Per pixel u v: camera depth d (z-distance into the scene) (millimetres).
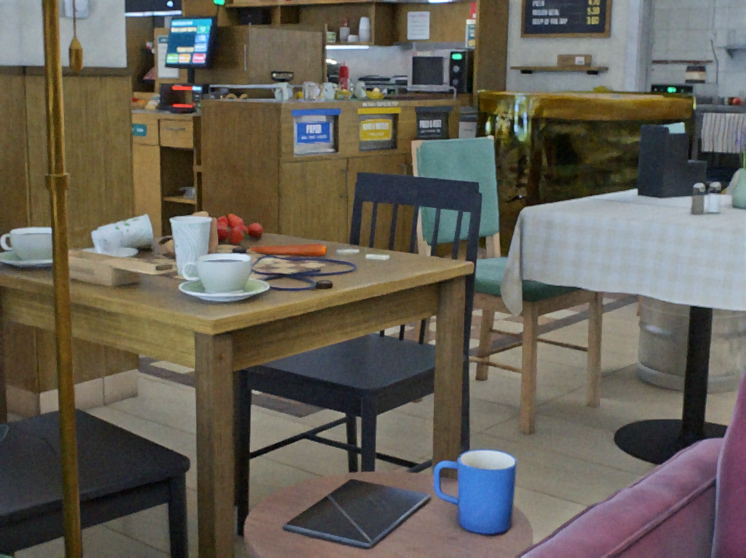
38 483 1788
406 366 2540
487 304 3513
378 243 5809
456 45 8317
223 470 1812
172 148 6154
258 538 1436
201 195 6103
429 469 3140
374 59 8843
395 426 3520
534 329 3402
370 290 2040
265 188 5233
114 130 3584
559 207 3213
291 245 2351
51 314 2117
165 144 6157
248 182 5301
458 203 2679
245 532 1455
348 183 5549
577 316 5184
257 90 5748
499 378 4098
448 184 2694
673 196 3486
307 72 6031
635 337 4780
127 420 3544
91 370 3638
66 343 1431
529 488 3005
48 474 1829
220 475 1808
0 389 2246
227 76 6644
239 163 5323
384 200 2822
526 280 3244
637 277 2973
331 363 2558
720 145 9851
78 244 3531
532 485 3028
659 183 3455
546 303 3453
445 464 1491
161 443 3329
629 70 7447
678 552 1381
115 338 1996
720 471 1436
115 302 1882
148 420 3547
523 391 3441
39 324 2148
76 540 1486
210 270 1866
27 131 3330
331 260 2282
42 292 2020
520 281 3185
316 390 2463
